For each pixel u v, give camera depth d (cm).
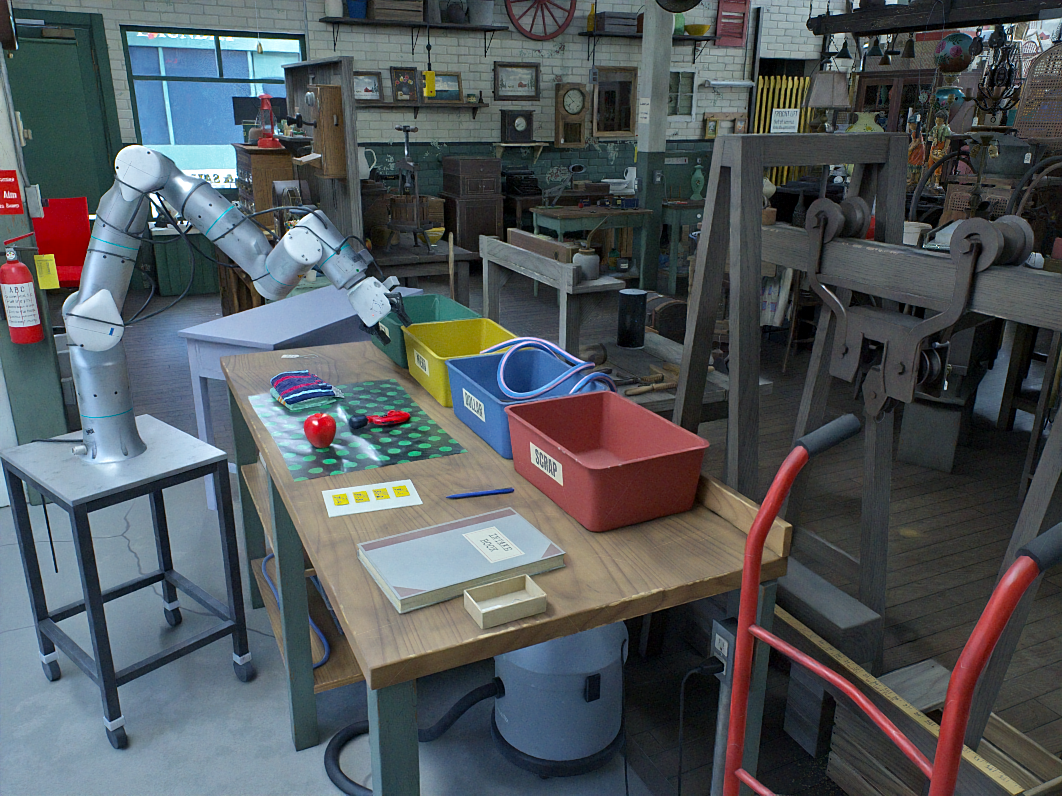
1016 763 202.8
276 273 215.9
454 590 136.4
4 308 332.0
